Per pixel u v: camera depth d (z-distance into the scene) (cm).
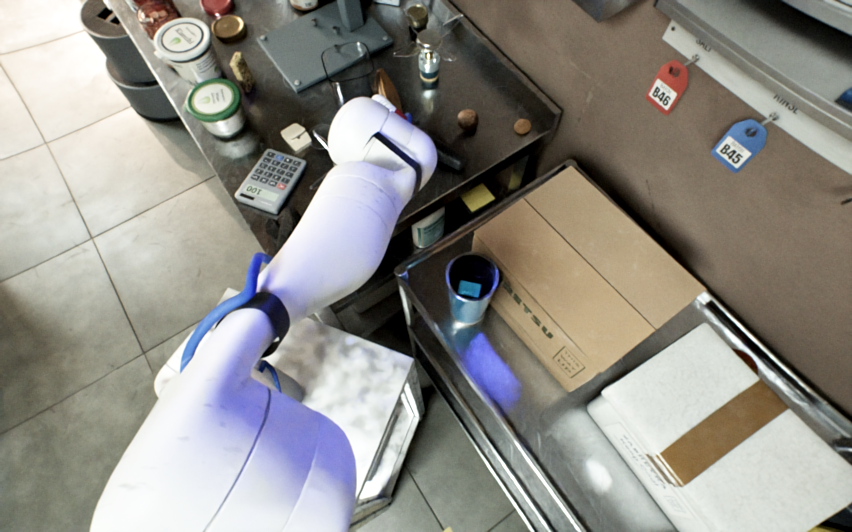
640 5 76.0
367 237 34.0
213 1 125.7
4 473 164.6
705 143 79.4
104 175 212.9
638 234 76.7
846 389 84.1
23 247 199.2
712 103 74.5
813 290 77.9
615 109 92.2
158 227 201.2
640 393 69.6
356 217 34.1
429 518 153.6
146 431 21.9
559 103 105.4
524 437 83.5
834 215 68.8
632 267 74.4
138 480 19.8
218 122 103.3
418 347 150.3
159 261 194.6
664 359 71.4
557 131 111.3
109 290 190.1
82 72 238.1
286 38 119.5
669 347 72.3
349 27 118.3
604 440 83.0
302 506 22.0
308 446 23.4
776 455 65.9
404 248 135.3
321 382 89.7
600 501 79.2
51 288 191.3
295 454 22.7
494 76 113.9
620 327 70.6
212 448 20.6
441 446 162.1
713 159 79.8
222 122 103.7
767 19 59.6
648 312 71.4
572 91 99.8
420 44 105.0
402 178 39.8
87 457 165.0
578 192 80.3
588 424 84.1
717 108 74.3
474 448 161.5
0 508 160.6
